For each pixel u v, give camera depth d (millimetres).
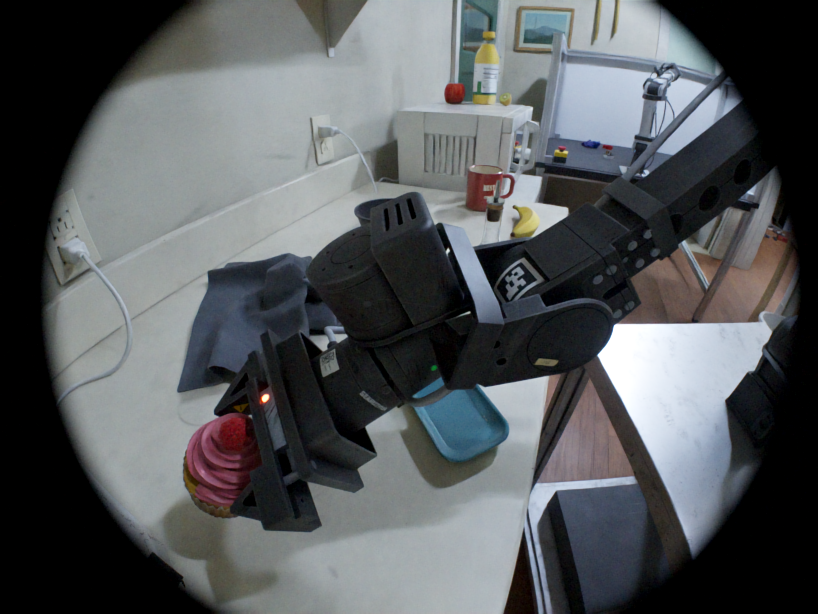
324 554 229
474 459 296
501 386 365
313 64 710
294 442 167
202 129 518
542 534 855
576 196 2776
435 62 1306
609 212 192
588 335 178
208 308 477
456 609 200
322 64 736
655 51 1981
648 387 480
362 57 865
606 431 1280
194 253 531
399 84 1088
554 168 1689
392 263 153
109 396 337
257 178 658
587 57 2067
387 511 258
